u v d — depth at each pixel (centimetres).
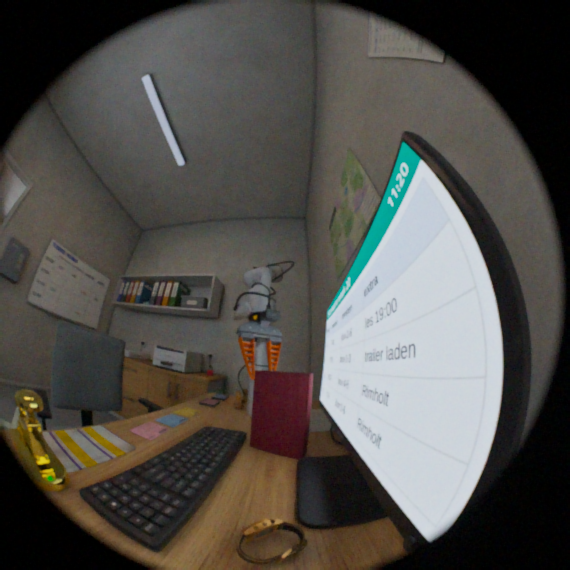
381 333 16.3
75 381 44.0
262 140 140.7
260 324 49.9
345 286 34.5
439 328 7.5
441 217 7.0
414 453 5.6
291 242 232.0
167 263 239.2
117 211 206.1
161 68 49.2
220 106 102.4
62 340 43.6
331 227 105.9
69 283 135.2
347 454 26.8
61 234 113.9
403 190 11.1
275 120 118.1
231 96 93.2
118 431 24.3
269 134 133.6
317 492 15.3
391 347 13.6
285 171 176.7
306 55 50.2
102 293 195.3
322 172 117.9
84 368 51.2
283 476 21.9
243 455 30.0
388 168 35.2
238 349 185.1
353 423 17.9
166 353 146.0
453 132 9.7
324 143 98.0
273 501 14.5
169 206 228.6
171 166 164.2
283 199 218.2
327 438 39.3
